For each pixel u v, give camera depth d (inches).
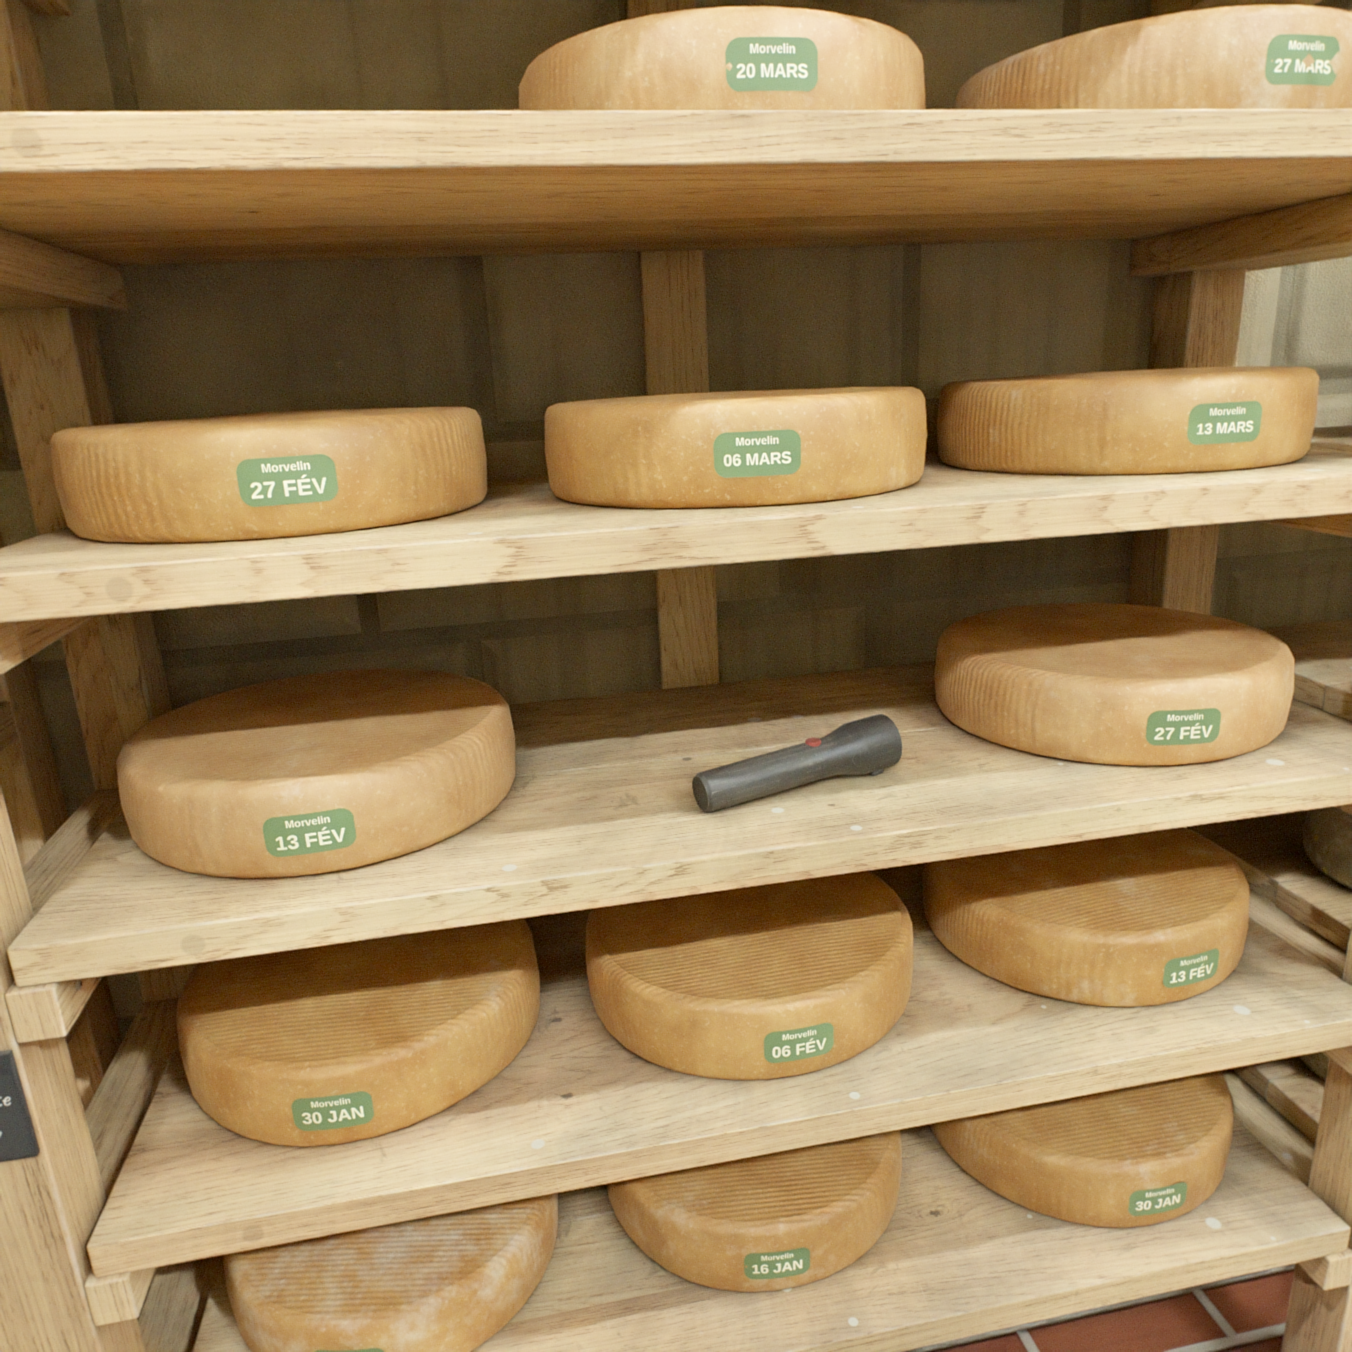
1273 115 23.67
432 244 31.53
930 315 39.27
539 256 36.00
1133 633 34.49
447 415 26.51
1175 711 29.51
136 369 34.54
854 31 23.78
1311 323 42.45
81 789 38.03
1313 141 24.02
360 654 38.65
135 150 19.56
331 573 22.43
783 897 35.57
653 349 37.02
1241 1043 31.56
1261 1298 43.36
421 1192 27.30
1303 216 31.69
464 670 39.59
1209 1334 41.89
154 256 31.22
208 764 26.74
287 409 35.80
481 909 25.35
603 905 25.98
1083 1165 34.78
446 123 20.45
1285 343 42.48
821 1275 33.61
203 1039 29.49
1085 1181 34.79
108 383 34.50
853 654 42.59
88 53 31.87
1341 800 29.67
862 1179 34.45
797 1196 33.85
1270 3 35.47
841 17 23.62
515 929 34.59
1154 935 32.50
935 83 36.97
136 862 27.41
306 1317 30.42
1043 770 30.62
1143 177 25.72
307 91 33.28
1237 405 27.65
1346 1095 34.88
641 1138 28.59
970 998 34.17
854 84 24.05
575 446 27.08
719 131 21.47
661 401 26.04
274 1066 28.21
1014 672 31.55
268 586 22.24
